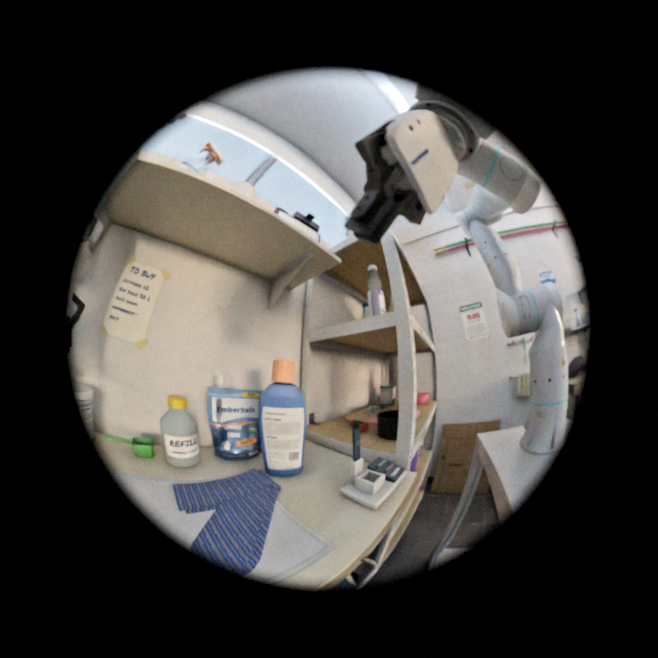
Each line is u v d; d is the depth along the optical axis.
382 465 0.242
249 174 0.526
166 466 0.125
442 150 0.058
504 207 0.120
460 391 0.899
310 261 0.456
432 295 1.222
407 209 0.106
